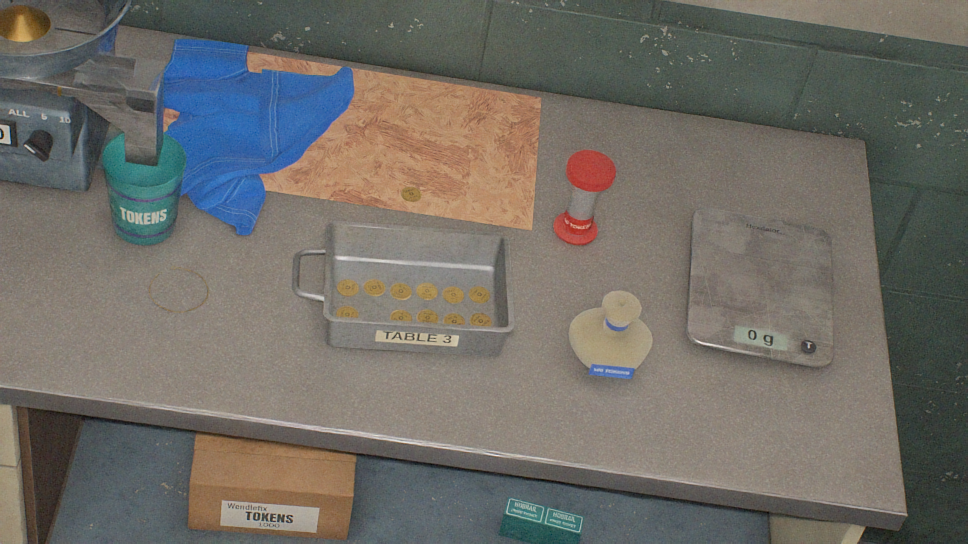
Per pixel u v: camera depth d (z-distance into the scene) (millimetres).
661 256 2087
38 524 2110
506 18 2173
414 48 2219
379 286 1984
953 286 2475
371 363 1915
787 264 2083
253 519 2198
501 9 2163
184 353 1887
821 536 2098
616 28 2173
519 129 2197
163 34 2218
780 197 2184
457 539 2261
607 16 2160
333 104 2144
